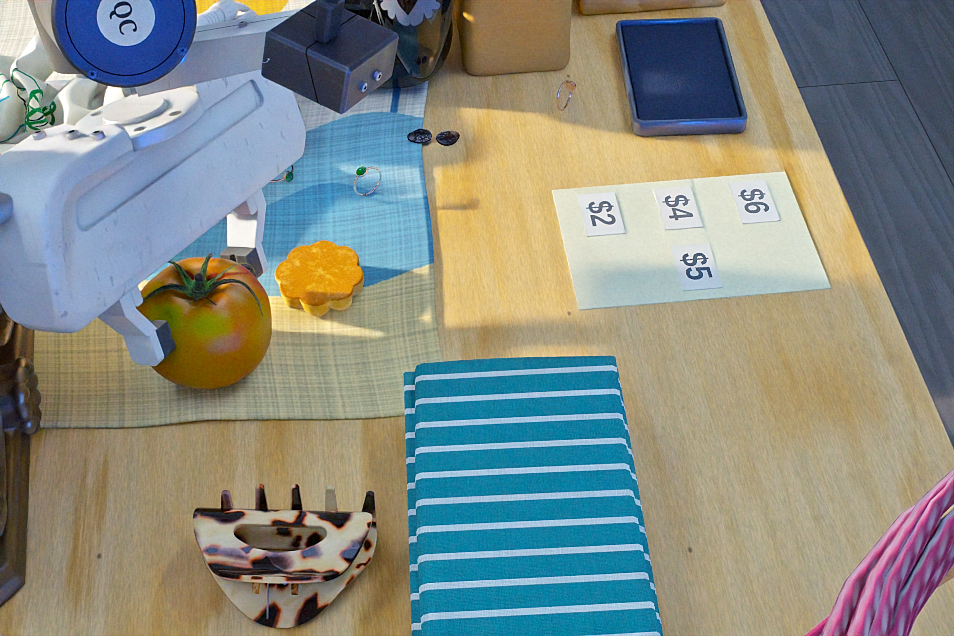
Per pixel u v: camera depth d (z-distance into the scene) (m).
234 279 0.745
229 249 0.785
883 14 2.570
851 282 0.822
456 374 0.719
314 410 0.759
